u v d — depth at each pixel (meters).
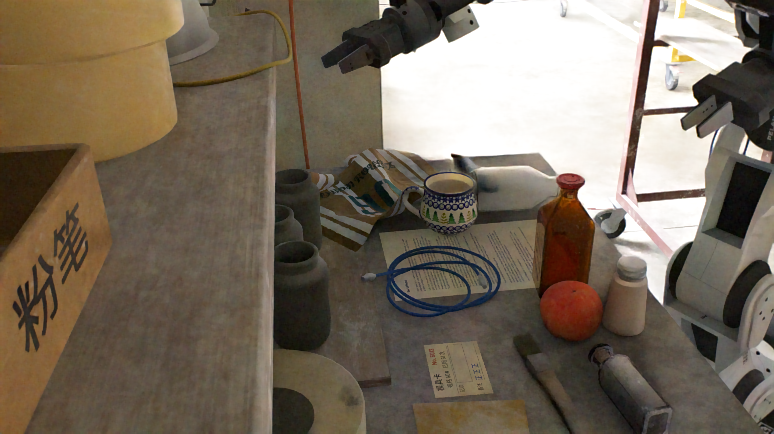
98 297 0.234
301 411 0.733
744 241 1.341
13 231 0.255
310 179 1.127
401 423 0.870
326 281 0.939
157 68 0.344
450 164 1.525
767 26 1.015
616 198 2.740
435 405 0.892
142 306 0.229
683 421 0.863
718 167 1.374
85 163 0.238
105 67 0.314
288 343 0.954
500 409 0.884
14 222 0.254
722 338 1.436
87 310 0.228
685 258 1.440
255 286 0.238
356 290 1.093
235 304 0.229
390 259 1.197
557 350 0.983
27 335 0.185
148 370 0.202
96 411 0.188
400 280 1.141
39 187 0.248
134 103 0.331
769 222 1.358
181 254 0.257
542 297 0.998
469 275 1.150
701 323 1.466
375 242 1.247
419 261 1.190
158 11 0.322
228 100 0.401
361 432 0.669
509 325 1.034
